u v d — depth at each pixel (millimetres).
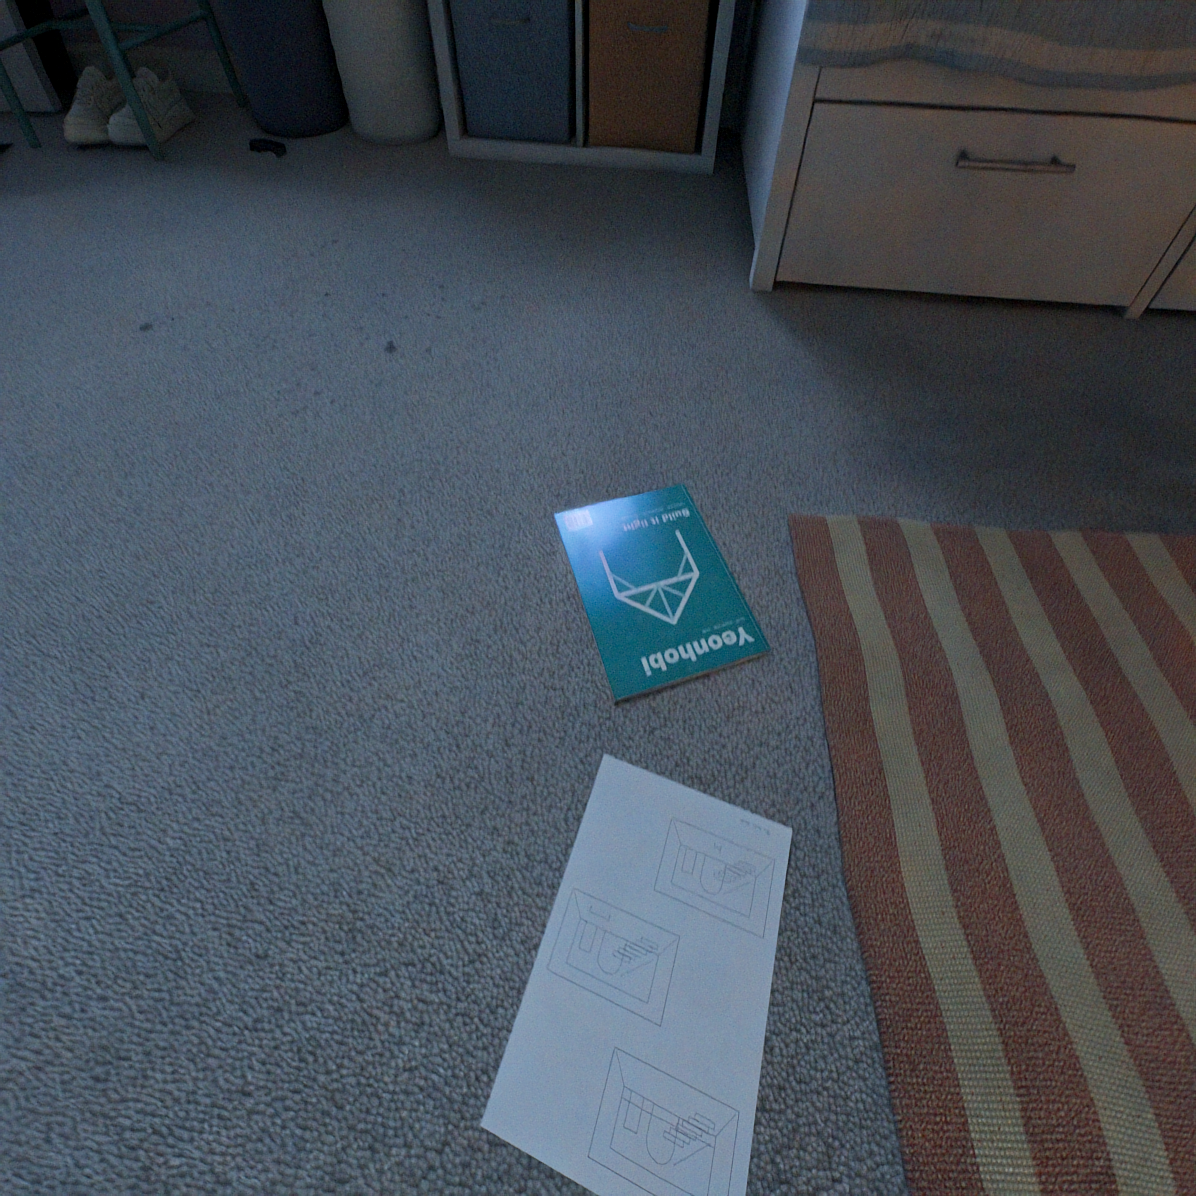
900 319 1176
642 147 1603
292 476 874
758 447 933
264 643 703
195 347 1069
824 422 975
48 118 1761
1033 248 1121
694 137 1566
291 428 940
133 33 1872
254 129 1747
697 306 1189
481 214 1430
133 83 1622
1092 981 511
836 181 1080
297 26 1566
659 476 888
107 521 814
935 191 1074
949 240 1126
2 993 496
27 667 678
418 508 840
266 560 779
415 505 843
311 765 617
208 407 967
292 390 999
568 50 1472
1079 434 969
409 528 817
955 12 865
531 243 1342
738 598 750
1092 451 944
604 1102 461
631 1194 432
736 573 781
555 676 685
